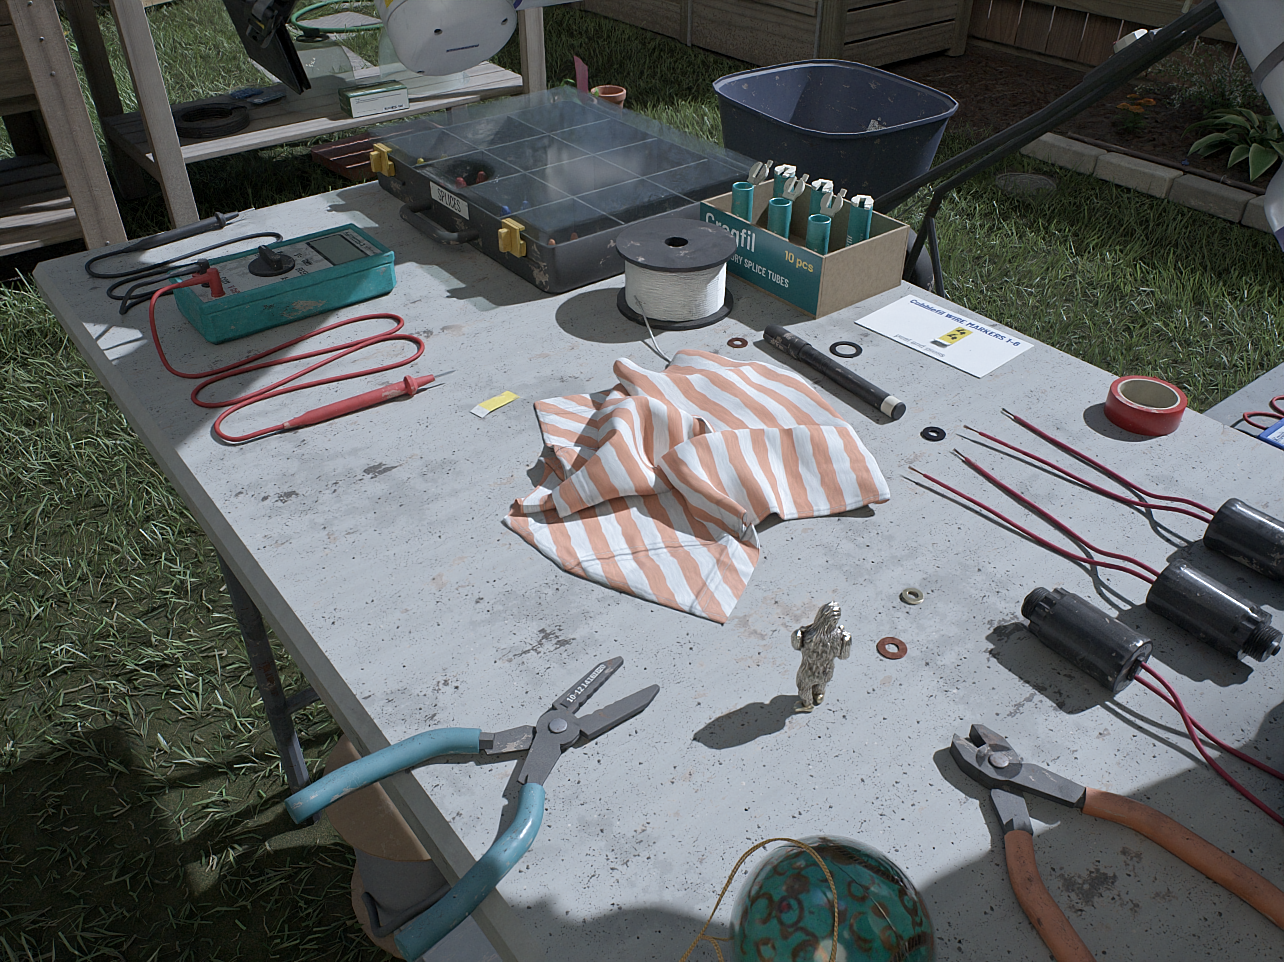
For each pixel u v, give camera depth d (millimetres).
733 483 647
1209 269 2593
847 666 550
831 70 2161
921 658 555
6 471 1926
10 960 1190
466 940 1076
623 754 504
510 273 933
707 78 4028
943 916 436
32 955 1194
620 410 664
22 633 1611
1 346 2281
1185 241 2794
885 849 462
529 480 683
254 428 732
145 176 3186
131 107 3609
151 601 1668
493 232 929
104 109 2881
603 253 904
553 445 685
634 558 616
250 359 804
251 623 1126
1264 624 540
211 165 3211
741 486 646
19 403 2070
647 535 633
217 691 1515
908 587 599
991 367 797
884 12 3935
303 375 790
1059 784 477
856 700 531
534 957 425
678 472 643
